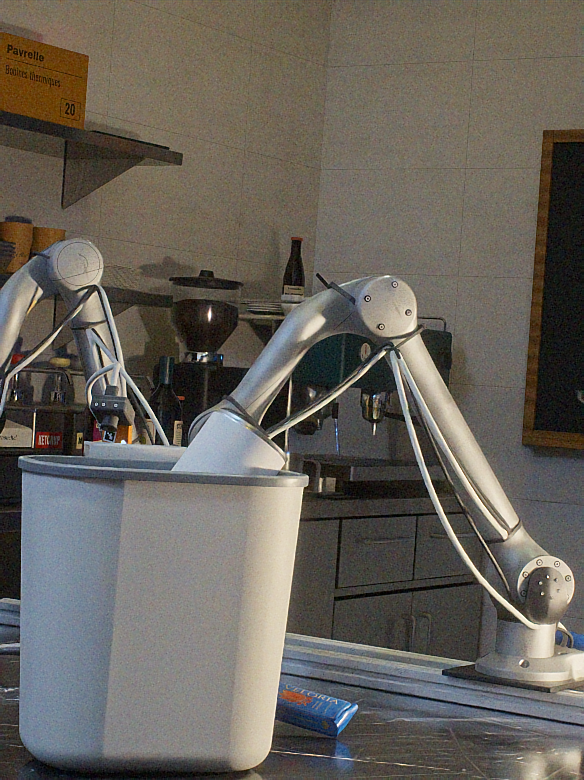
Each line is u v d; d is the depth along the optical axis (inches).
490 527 80.01
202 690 61.60
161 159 170.85
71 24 175.36
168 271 190.28
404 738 71.63
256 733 62.62
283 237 207.66
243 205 200.77
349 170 211.01
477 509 79.96
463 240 202.67
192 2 190.99
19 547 158.61
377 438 197.73
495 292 200.31
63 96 160.25
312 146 211.53
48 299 173.23
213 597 61.46
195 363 176.41
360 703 78.87
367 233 209.41
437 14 205.45
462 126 203.24
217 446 64.43
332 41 212.88
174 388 176.00
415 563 186.51
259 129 202.46
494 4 201.61
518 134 199.46
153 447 67.31
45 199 173.74
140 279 186.47
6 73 154.44
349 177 210.98
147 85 185.57
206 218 195.25
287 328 77.99
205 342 176.62
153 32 185.87
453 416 79.41
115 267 168.40
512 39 200.26
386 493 190.75
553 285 195.98
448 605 192.91
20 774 60.76
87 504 60.10
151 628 60.86
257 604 62.06
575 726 76.87
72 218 177.14
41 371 160.32
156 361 189.48
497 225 200.46
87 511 60.11
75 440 163.00
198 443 64.93
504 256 199.87
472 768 66.78
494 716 77.94
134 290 172.01
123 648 60.61
